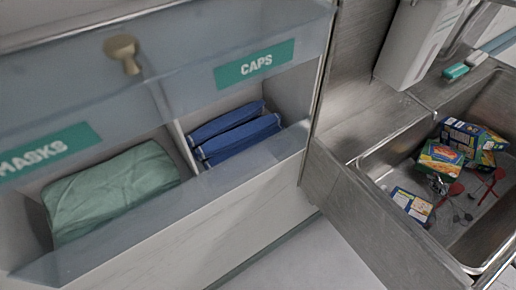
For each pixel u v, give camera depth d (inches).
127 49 7.00
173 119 9.49
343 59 21.15
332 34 19.58
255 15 9.75
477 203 34.39
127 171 13.34
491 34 42.26
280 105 17.84
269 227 45.28
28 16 9.22
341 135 28.73
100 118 7.84
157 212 13.01
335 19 18.63
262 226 42.58
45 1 9.20
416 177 37.05
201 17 9.70
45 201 12.52
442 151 36.29
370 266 30.88
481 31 35.79
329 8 10.04
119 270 25.85
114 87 7.38
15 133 6.52
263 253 55.50
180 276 37.03
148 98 8.31
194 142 16.60
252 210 35.09
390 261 26.58
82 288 24.23
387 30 21.92
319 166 30.18
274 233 50.05
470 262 22.70
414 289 25.23
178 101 9.07
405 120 29.98
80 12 9.96
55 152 7.74
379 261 28.50
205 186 13.90
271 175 30.79
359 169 26.16
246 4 10.28
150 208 12.44
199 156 16.12
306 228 59.51
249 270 54.28
